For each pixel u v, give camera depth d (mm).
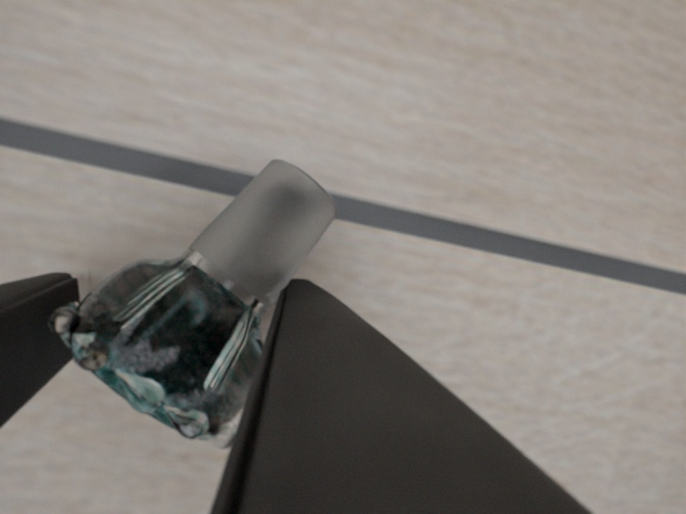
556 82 113
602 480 126
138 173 101
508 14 109
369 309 112
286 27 103
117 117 100
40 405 103
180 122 102
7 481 104
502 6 109
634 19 114
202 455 110
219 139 103
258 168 105
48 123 98
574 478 124
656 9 114
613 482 126
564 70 113
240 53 102
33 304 81
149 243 103
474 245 114
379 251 111
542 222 116
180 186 103
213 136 103
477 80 110
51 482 105
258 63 103
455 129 110
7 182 98
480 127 111
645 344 123
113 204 101
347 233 109
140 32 99
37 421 104
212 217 105
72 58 97
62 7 96
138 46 99
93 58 98
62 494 106
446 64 109
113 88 99
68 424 105
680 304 124
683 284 123
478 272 115
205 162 103
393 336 113
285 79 104
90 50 98
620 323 122
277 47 103
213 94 102
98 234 102
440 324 115
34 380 81
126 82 99
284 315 76
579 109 114
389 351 61
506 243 115
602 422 124
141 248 103
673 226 121
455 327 115
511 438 121
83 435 105
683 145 119
